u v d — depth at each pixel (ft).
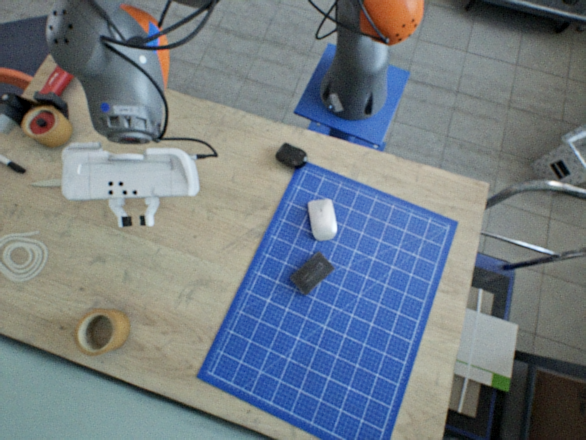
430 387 2.255
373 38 2.346
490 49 6.028
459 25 6.177
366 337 2.334
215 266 2.479
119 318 2.263
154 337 2.340
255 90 5.778
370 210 2.593
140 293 2.424
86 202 2.617
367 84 3.056
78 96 2.886
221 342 2.323
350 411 2.205
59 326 2.360
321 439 2.168
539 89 5.794
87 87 1.425
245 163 2.713
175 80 5.831
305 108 3.511
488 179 5.323
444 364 2.295
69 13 1.234
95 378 2.284
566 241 5.045
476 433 3.790
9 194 2.634
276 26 6.165
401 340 2.329
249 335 2.336
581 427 3.266
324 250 2.505
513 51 6.017
